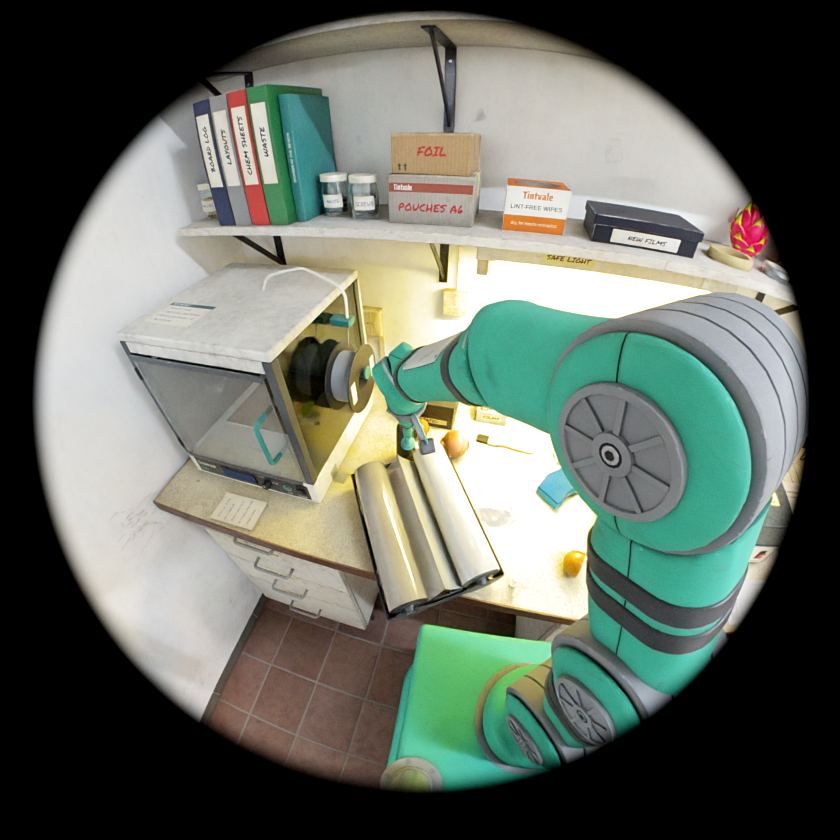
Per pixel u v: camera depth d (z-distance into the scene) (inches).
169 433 33.43
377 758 39.58
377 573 26.97
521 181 26.07
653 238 21.88
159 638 33.23
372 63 24.69
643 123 22.80
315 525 30.15
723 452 3.73
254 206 26.15
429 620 54.70
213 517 30.10
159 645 33.13
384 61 24.44
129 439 28.83
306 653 50.37
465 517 26.59
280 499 32.15
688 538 4.45
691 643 5.53
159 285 29.43
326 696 45.85
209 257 34.68
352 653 50.68
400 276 37.05
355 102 27.06
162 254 29.00
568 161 26.36
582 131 24.62
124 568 28.91
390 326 41.53
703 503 4.06
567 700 8.24
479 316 9.34
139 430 29.81
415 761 15.90
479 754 16.30
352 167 30.86
